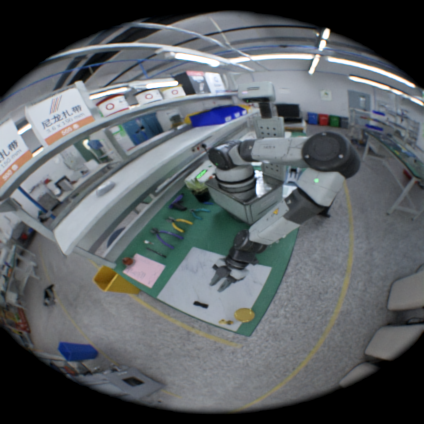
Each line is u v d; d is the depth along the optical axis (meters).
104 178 0.593
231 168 0.527
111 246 0.689
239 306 0.454
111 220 0.647
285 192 0.733
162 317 1.048
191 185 0.828
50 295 1.213
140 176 0.485
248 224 0.662
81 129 0.249
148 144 0.814
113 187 0.485
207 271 0.593
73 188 2.336
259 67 2.871
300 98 3.673
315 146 0.219
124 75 2.513
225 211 0.828
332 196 0.248
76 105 0.197
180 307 0.487
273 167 0.542
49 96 0.101
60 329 0.751
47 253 2.151
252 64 2.800
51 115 0.154
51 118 0.160
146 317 1.055
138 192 0.752
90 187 0.544
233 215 0.734
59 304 1.148
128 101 5.013
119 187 0.467
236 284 0.525
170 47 0.210
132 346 0.761
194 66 3.379
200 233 0.755
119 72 2.241
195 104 5.547
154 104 0.400
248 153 0.389
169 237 0.778
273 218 0.320
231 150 0.438
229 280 0.404
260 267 0.556
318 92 3.053
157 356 0.677
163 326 0.969
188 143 0.649
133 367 0.495
